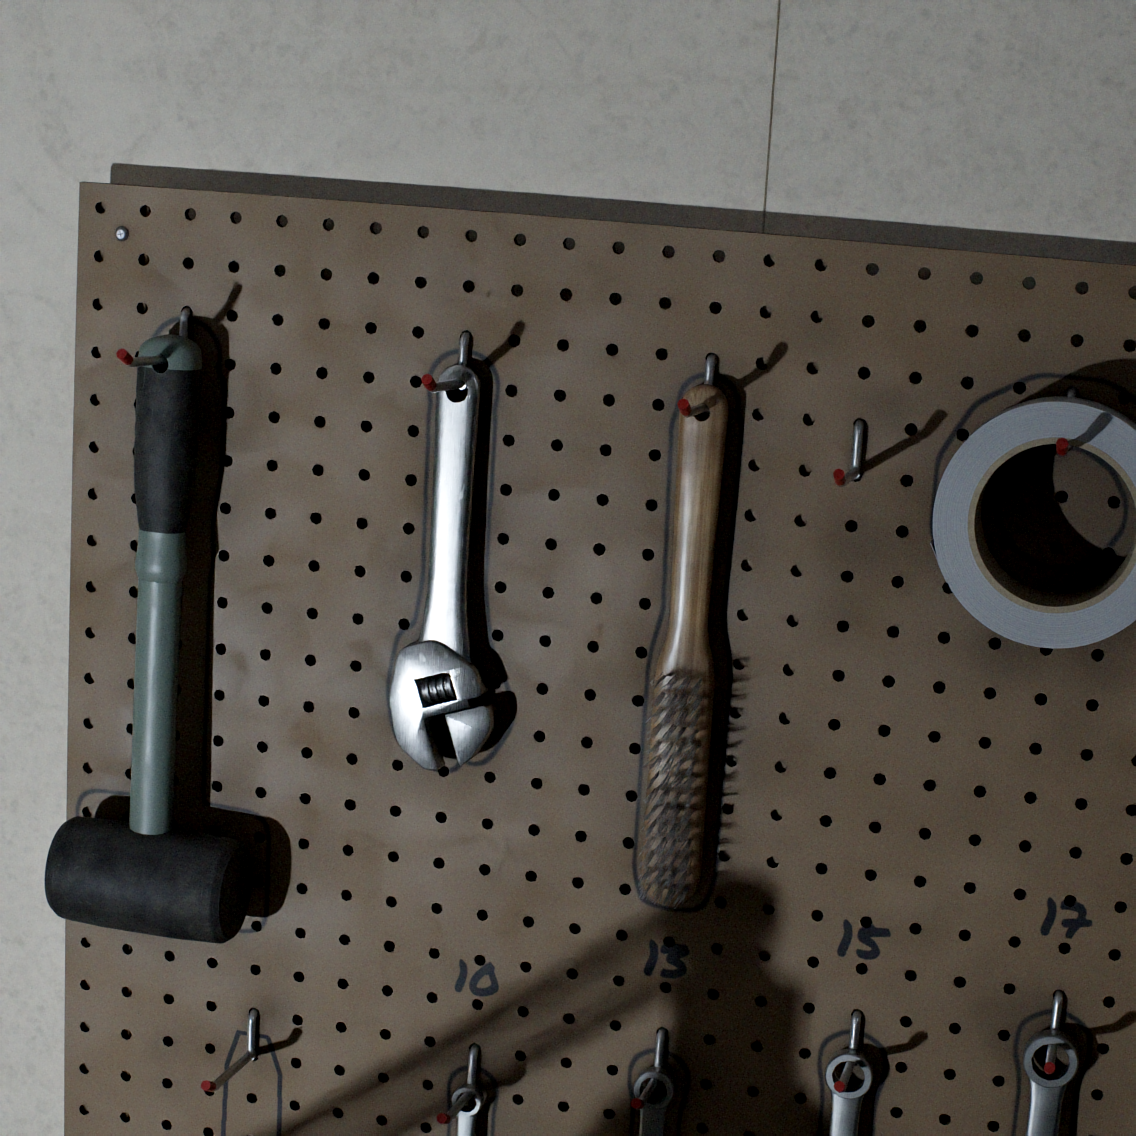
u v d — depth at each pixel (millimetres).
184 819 1344
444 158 1267
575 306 1238
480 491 1268
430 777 1304
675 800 1240
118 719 1342
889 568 1225
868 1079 1262
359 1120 1353
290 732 1319
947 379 1201
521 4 1243
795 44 1214
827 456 1222
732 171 1233
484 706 1269
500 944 1313
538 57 1246
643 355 1235
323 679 1309
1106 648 1207
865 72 1208
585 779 1284
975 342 1194
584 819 1288
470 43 1253
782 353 1218
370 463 1280
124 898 1294
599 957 1301
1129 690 1208
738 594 1246
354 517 1287
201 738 1332
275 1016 1353
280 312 1276
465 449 1252
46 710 1381
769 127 1225
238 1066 1333
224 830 1339
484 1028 1324
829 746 1249
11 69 1315
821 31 1210
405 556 1285
